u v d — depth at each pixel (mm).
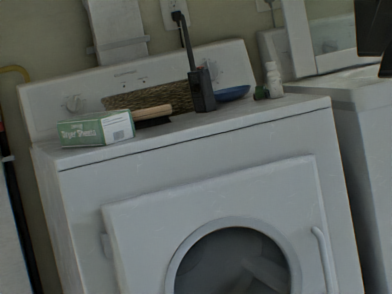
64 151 2376
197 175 2324
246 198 2312
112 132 2325
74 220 2256
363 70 2955
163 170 2302
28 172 3004
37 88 2791
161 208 2260
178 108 2689
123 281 2253
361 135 2431
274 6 3163
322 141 2401
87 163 2250
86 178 2255
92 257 2274
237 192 2305
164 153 2299
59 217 2438
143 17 3059
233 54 2928
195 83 2597
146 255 2260
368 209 2492
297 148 2385
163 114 2510
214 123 2324
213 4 3115
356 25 366
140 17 2983
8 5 2946
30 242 2973
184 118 2562
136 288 2260
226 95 2728
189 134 2307
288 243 2345
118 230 2238
